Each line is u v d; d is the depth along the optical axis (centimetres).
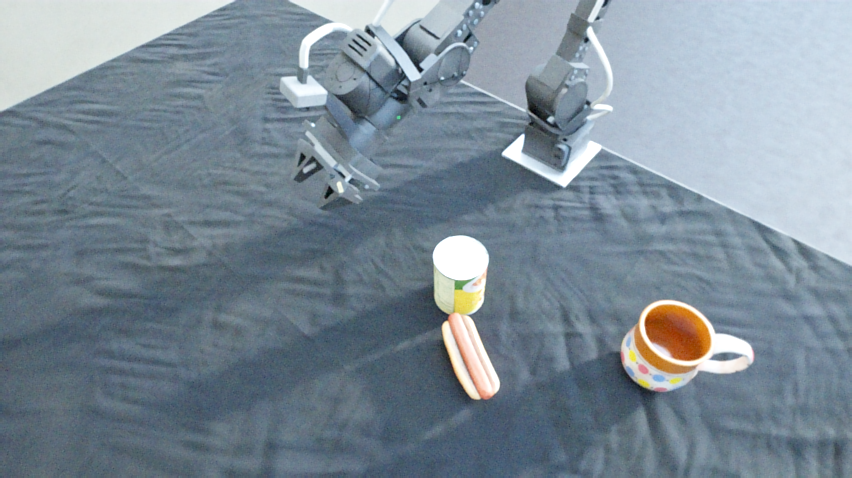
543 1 307.8
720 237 84.0
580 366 70.6
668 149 224.2
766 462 62.3
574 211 88.2
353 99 55.5
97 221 89.2
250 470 63.1
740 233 84.5
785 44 273.4
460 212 88.7
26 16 136.1
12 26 134.9
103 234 87.3
